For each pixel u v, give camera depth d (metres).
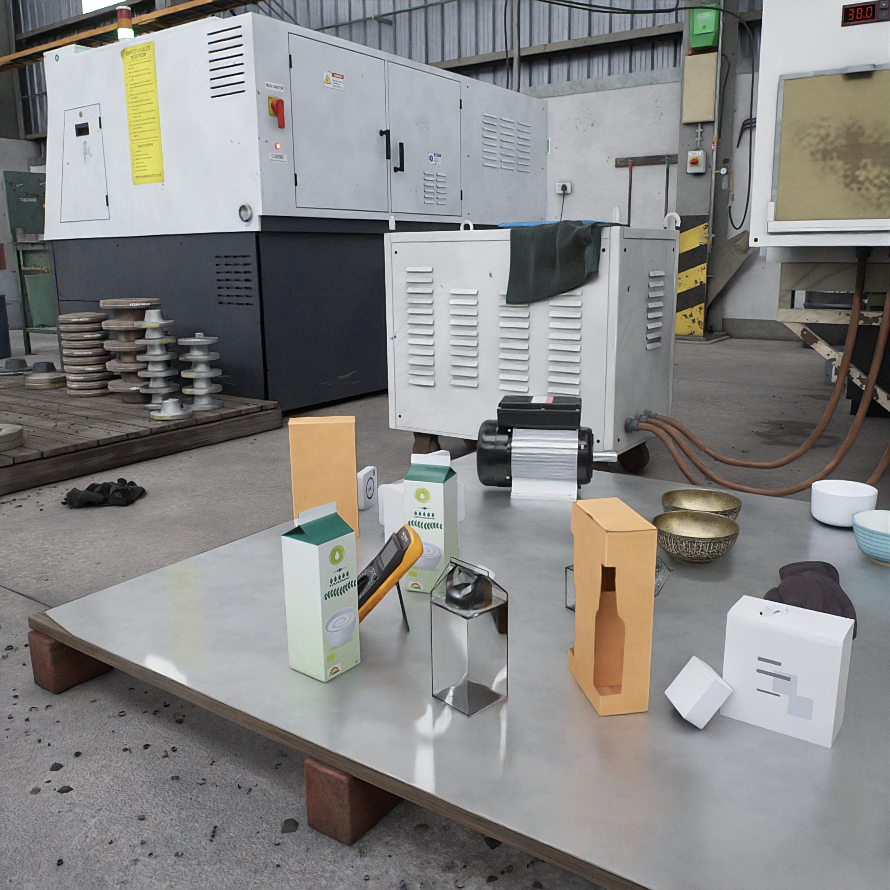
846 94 1.784
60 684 1.318
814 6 1.793
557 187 7.234
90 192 3.851
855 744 0.958
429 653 1.196
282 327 3.476
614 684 1.094
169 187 3.527
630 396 2.324
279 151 3.278
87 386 3.497
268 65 3.177
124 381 3.346
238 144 3.246
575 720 1.019
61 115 3.869
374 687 1.103
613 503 1.080
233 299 3.449
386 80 3.759
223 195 3.348
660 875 0.760
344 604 1.126
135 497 2.381
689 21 5.784
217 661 1.177
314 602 1.096
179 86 3.374
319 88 3.417
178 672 1.147
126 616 1.328
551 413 1.904
